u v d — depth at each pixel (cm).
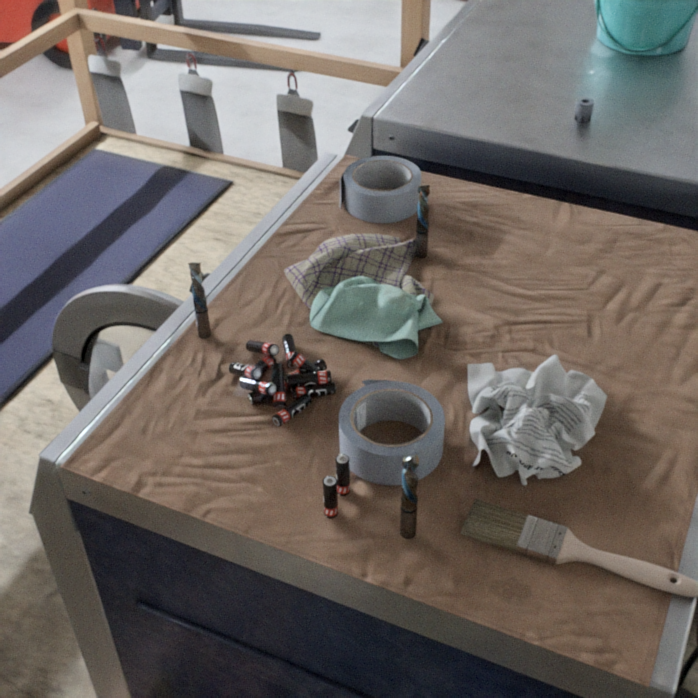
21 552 221.2
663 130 155.5
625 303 122.0
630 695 85.1
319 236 134.4
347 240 129.9
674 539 94.2
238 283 126.5
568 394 108.9
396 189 134.7
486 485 99.8
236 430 106.4
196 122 349.0
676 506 97.3
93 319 188.2
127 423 107.5
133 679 131.3
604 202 152.5
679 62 174.1
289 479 100.9
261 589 102.0
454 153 158.2
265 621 105.8
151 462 103.0
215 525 97.4
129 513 103.3
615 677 84.5
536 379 109.0
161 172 345.0
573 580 90.9
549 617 87.9
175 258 307.0
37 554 220.7
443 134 156.9
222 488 100.1
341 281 125.2
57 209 328.7
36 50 324.5
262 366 112.3
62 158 351.4
